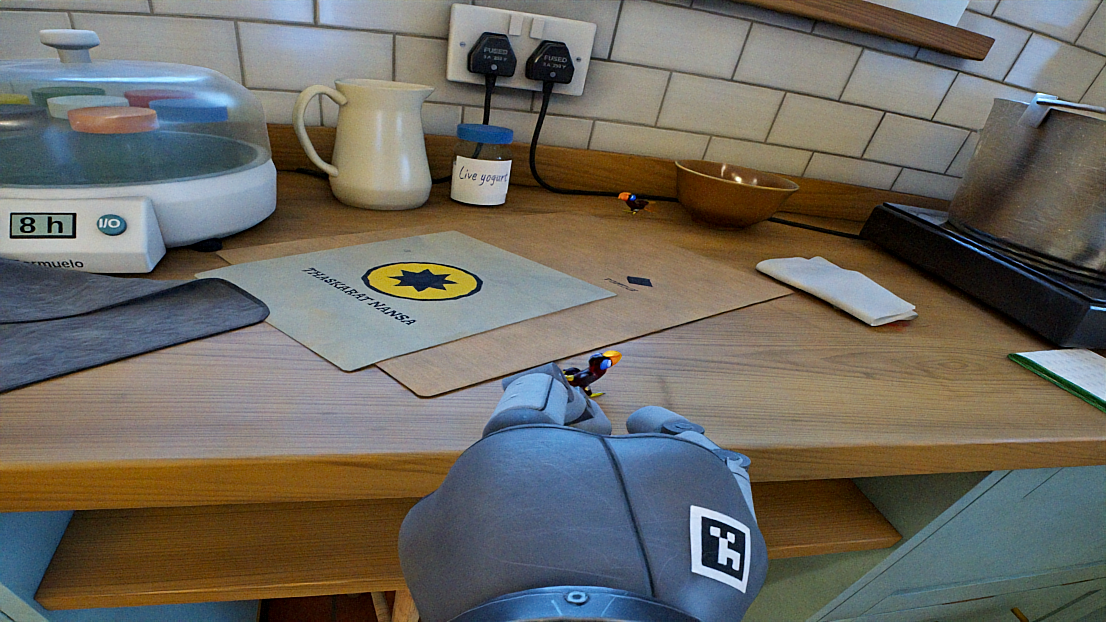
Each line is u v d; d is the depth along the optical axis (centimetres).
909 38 60.5
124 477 24.4
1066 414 40.5
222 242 44.3
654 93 65.1
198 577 38.3
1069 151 47.5
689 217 69.1
